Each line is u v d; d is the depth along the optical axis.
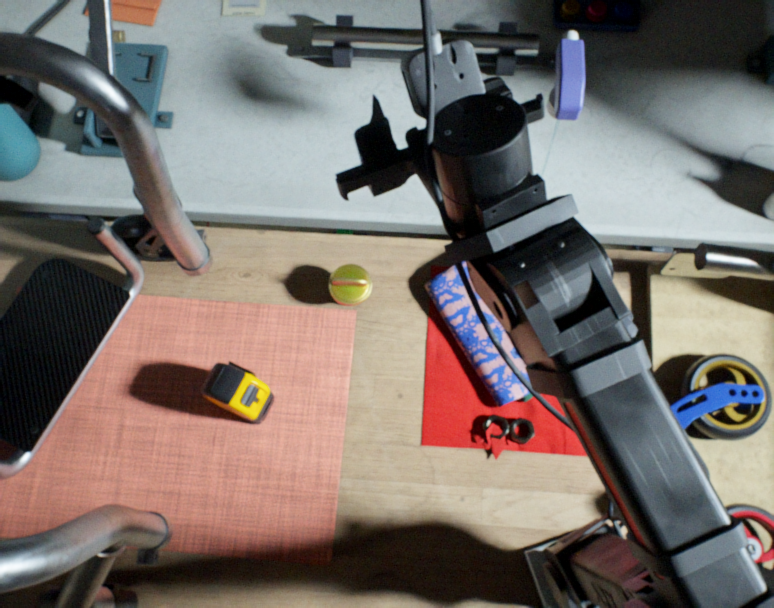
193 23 1.194
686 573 0.498
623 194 1.095
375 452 0.996
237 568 0.958
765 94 1.137
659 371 1.001
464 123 0.528
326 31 1.124
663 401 0.515
